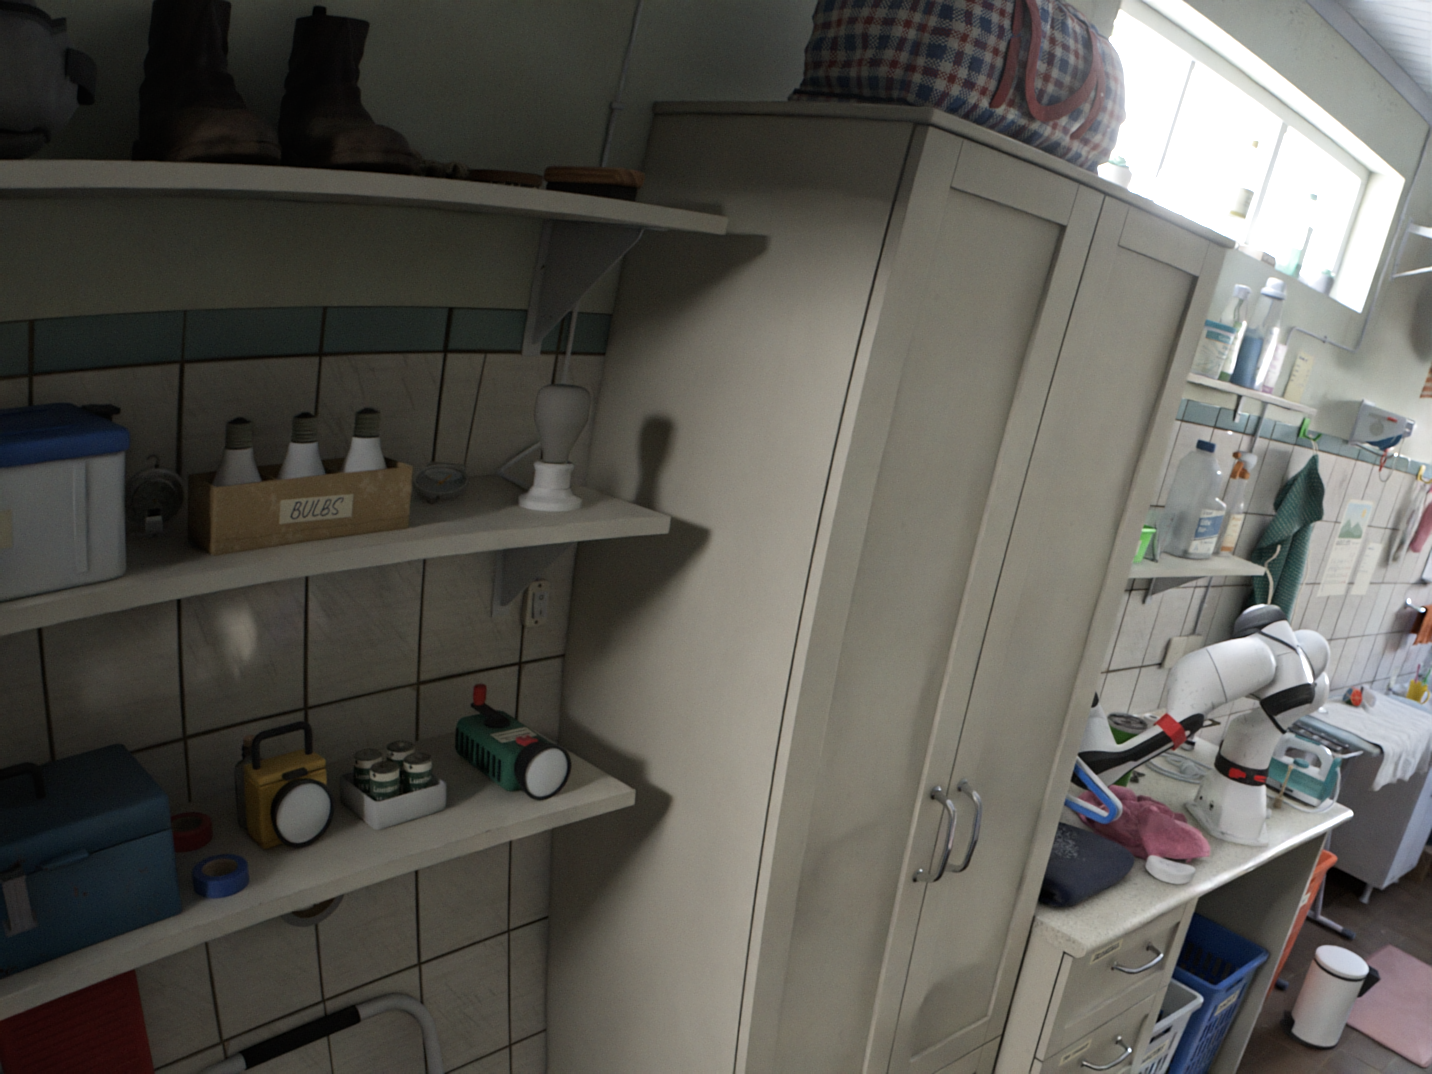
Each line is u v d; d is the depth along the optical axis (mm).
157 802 849
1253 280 2305
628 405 1245
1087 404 1410
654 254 1143
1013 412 1297
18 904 754
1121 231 1244
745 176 1044
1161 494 2507
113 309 726
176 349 803
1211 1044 3437
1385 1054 3859
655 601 1333
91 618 874
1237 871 2467
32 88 447
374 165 692
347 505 883
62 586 671
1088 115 1198
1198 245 1378
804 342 1091
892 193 974
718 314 1131
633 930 1573
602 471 1305
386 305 966
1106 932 2075
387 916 1417
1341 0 1840
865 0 961
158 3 548
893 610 1336
